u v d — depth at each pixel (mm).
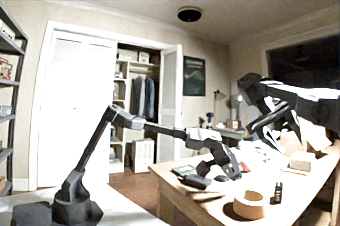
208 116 2407
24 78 1687
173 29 2864
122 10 2376
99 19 2279
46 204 416
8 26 1355
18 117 1576
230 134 2528
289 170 638
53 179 1644
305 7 1902
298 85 4504
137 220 469
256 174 647
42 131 1712
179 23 2744
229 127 2696
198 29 2941
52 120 1809
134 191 1814
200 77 2966
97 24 2253
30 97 1686
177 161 868
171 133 494
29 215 347
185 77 2805
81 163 475
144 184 2016
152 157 2510
